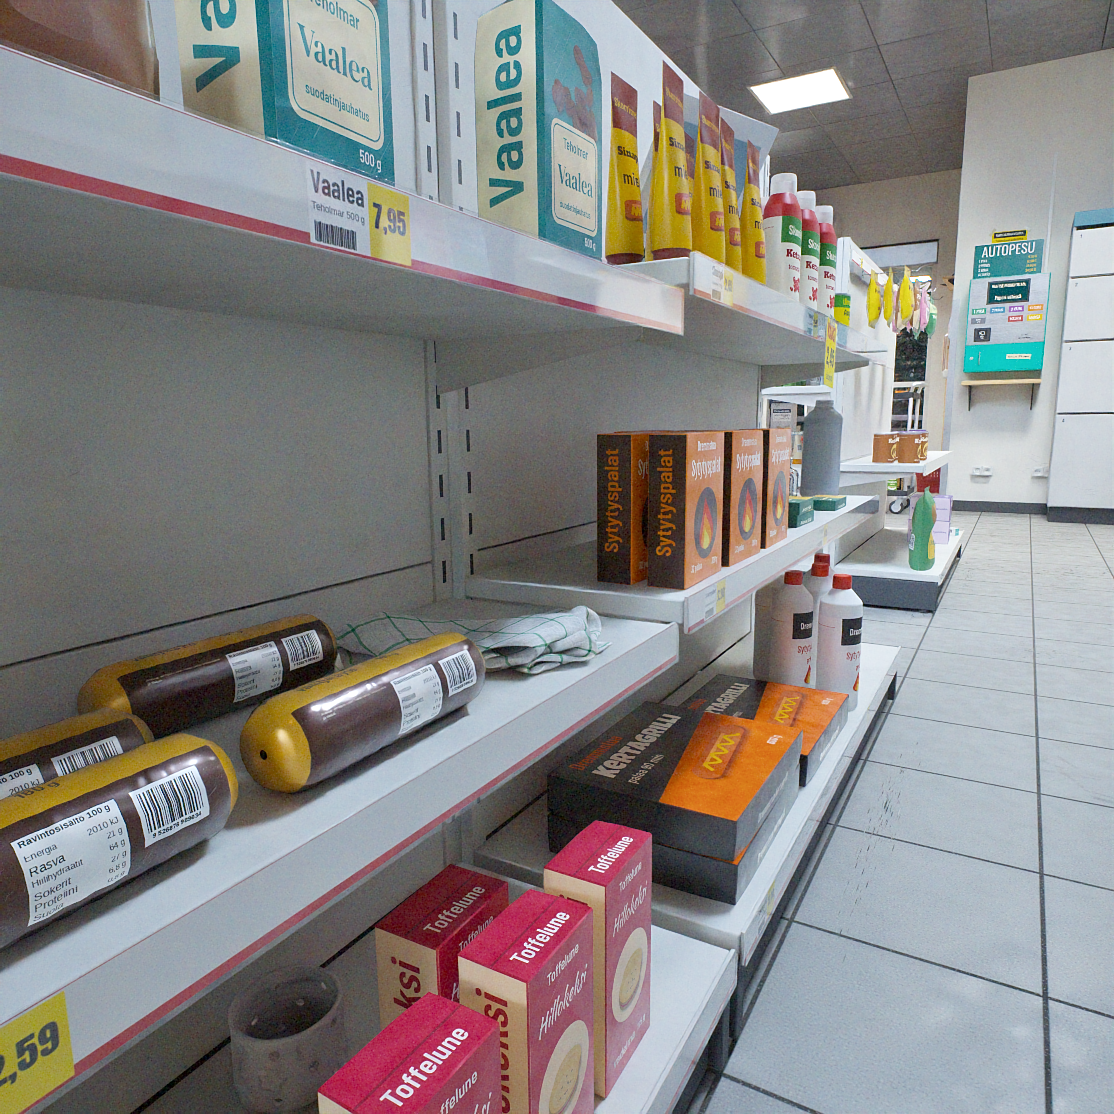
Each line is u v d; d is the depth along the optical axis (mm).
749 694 1437
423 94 834
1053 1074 835
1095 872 1203
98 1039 303
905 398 5492
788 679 1523
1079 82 5084
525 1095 524
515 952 537
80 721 407
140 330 593
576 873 630
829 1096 811
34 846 308
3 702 531
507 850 1022
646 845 681
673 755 1056
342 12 392
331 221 371
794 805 1131
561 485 1155
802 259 1253
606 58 1174
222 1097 652
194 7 369
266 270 466
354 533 801
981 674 2130
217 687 538
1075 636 2484
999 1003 937
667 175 816
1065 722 1791
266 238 343
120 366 582
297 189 353
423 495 889
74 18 293
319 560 763
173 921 327
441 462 906
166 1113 637
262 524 702
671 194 819
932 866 1224
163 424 615
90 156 276
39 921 311
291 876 381
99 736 403
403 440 854
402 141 818
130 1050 631
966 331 5446
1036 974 985
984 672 2146
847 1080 831
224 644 558
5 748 375
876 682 1652
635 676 718
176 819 357
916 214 7596
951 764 1582
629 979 667
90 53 300
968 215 5500
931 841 1296
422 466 884
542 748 581
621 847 668
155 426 609
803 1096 812
